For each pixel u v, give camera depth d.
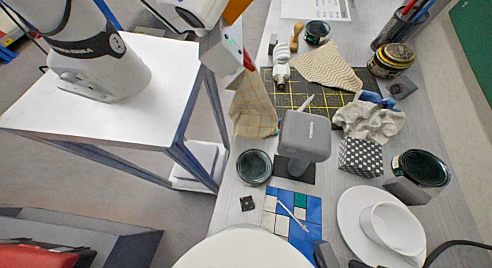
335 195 0.386
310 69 0.556
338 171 0.411
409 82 0.479
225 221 0.359
